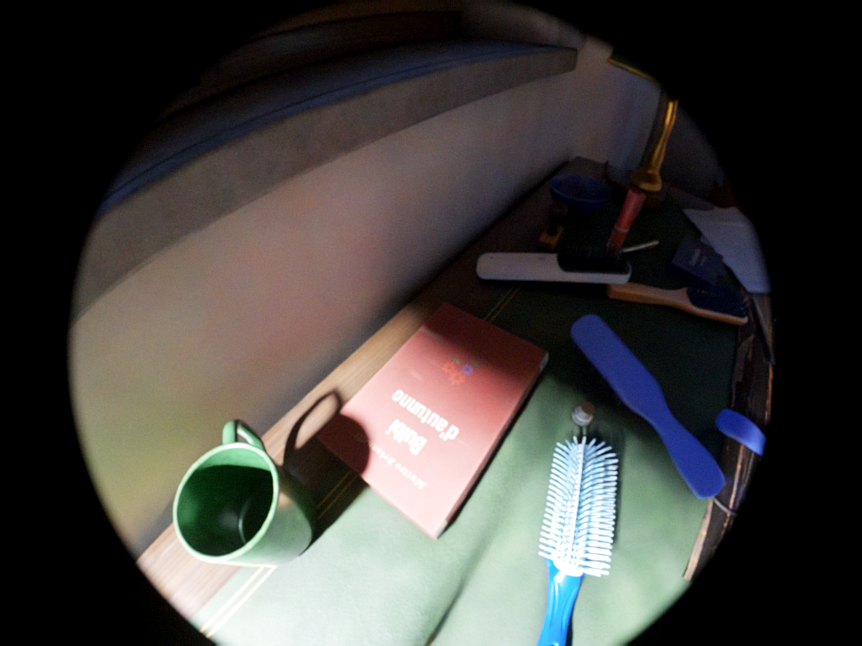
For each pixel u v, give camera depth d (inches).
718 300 14.38
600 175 26.41
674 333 15.08
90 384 7.00
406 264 16.53
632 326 15.51
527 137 20.43
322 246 11.62
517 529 10.34
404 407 12.10
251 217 8.91
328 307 13.44
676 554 9.20
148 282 7.39
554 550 9.00
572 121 25.75
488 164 18.17
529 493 11.04
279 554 8.68
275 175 7.75
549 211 18.31
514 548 9.98
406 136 12.12
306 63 13.84
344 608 9.11
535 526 10.35
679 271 17.52
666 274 17.88
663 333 15.12
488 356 13.37
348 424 11.79
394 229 14.42
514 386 12.42
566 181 22.65
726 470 10.59
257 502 10.97
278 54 12.53
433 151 13.84
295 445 12.63
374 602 9.20
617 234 15.88
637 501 10.51
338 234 11.95
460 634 8.54
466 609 8.97
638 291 16.09
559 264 16.56
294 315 12.14
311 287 12.15
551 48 15.76
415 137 12.53
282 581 9.60
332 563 9.95
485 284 17.97
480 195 19.24
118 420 8.12
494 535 10.27
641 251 19.33
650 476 11.00
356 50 15.40
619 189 23.23
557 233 19.59
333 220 11.43
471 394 12.30
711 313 14.89
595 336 13.27
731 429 10.08
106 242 5.32
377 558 10.02
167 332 8.41
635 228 21.00
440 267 19.61
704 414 12.28
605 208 22.73
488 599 9.10
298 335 12.81
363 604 9.17
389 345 15.59
